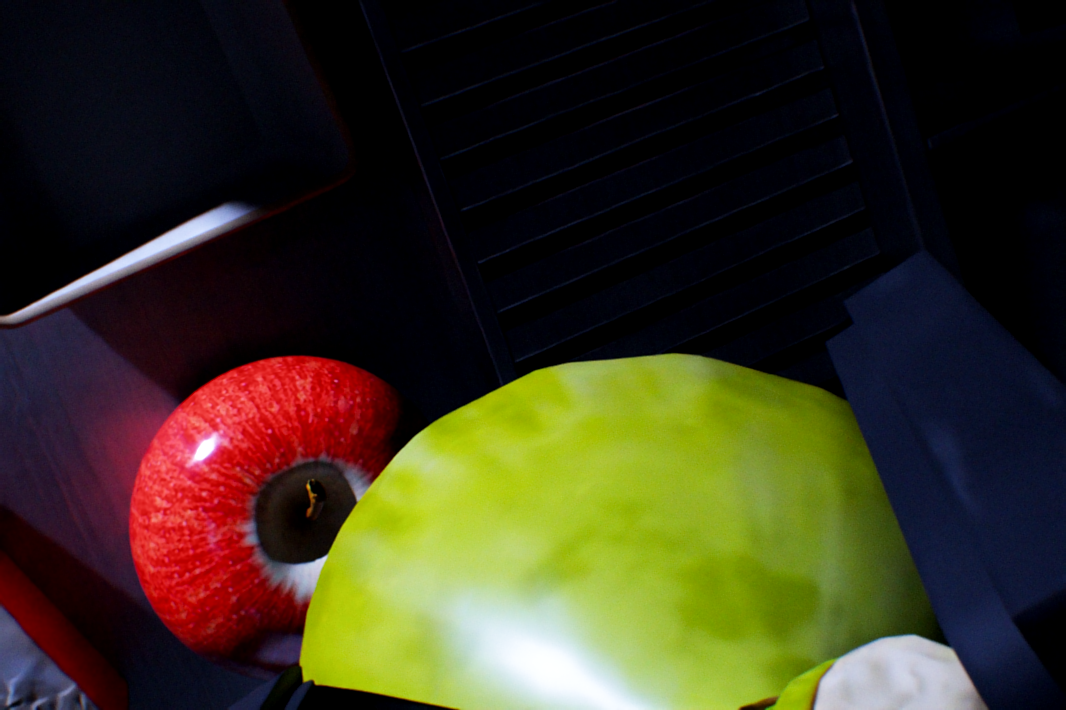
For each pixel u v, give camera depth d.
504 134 0.325
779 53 0.351
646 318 0.355
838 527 0.067
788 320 0.359
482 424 0.080
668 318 0.346
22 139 0.295
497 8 0.321
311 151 0.306
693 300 0.360
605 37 0.332
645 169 0.339
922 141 0.346
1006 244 0.353
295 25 0.286
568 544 0.066
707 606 0.061
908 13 0.351
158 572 0.267
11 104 0.294
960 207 0.368
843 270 0.376
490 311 0.326
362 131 0.327
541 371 0.086
